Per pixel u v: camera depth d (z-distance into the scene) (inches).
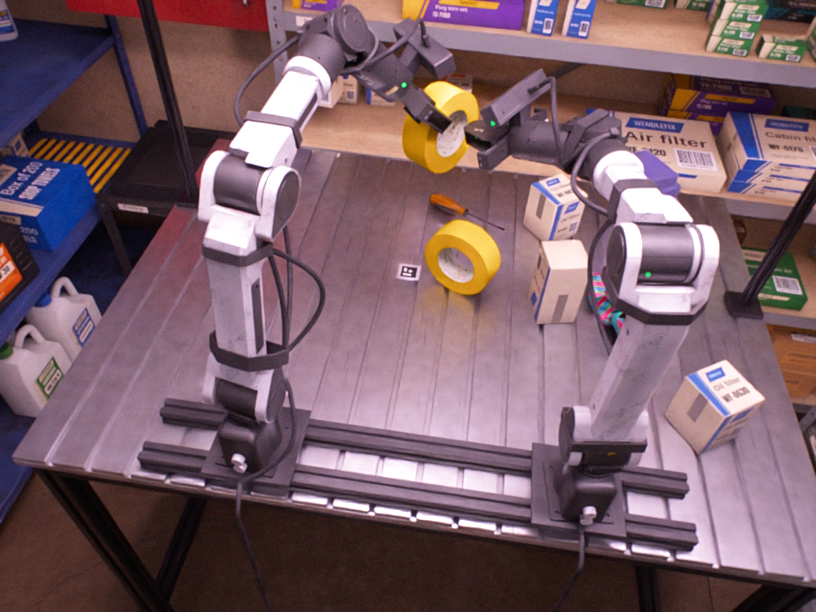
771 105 66.77
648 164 50.31
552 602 68.05
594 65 73.14
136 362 42.53
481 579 69.39
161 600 57.90
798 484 38.35
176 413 38.53
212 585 67.77
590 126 32.53
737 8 50.55
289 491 37.16
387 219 53.98
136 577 52.12
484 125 38.04
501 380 42.78
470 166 63.86
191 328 44.77
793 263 74.50
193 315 45.61
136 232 98.92
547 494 35.49
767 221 83.04
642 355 26.12
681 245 24.63
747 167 60.23
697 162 62.59
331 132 67.15
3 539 70.19
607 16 57.66
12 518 71.85
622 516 34.93
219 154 27.91
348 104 71.25
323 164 59.11
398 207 55.16
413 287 49.17
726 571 35.20
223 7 61.93
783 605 38.18
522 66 74.49
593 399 30.39
